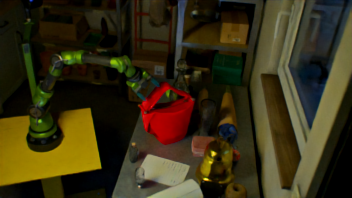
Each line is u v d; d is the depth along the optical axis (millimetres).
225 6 2821
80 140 1857
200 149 1666
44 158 1730
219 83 2456
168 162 1647
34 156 1738
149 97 1653
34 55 3717
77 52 1492
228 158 1471
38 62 3826
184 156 1690
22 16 3388
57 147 1802
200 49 2914
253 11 2521
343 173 824
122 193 1477
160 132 1703
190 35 2288
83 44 3432
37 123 1694
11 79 3328
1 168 1658
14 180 1601
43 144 1747
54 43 3413
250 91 2249
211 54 2744
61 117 2013
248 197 1500
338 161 807
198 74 2540
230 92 2204
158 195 1327
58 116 2019
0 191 2510
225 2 2907
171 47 3811
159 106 1712
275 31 1569
